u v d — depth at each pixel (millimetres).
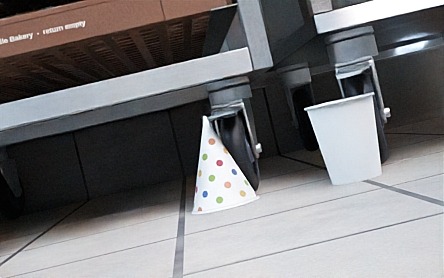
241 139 951
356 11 952
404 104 1681
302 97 1486
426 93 1682
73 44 980
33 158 1652
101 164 1658
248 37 952
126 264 661
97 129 1656
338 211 679
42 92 1572
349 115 851
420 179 761
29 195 1653
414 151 1054
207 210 900
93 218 1181
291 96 1671
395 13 954
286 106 1671
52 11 954
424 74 1681
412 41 1690
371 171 863
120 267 653
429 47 1693
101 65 1306
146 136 1660
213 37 1260
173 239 747
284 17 1678
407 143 1206
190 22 1031
